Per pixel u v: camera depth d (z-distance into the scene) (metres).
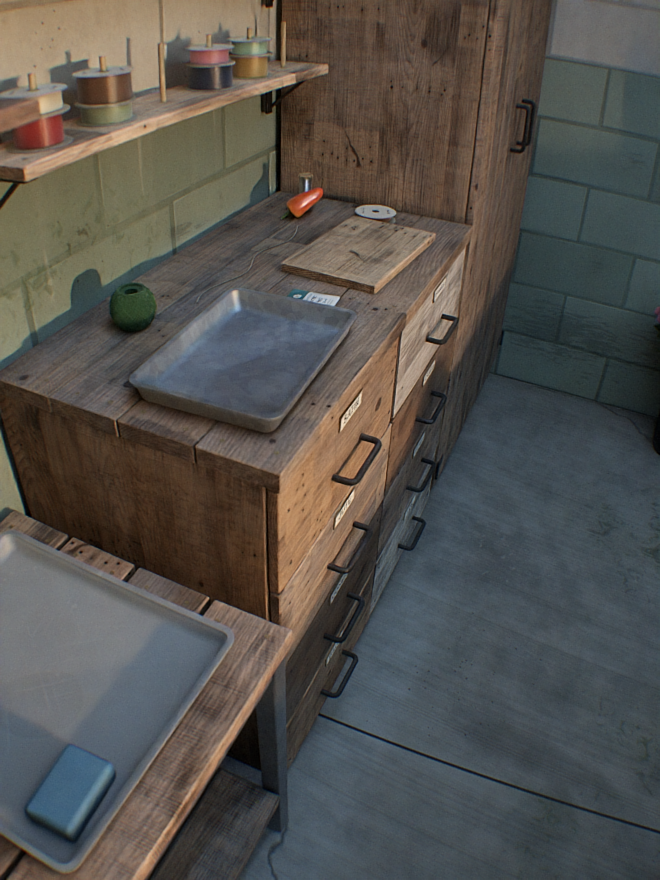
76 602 0.940
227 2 1.257
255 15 1.362
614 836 1.257
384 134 1.483
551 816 1.304
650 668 1.602
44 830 0.671
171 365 0.988
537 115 2.102
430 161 1.473
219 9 1.242
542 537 1.982
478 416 2.464
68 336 1.070
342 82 1.454
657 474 2.218
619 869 1.198
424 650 1.664
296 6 1.395
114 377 0.976
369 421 1.140
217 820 1.109
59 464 1.015
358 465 1.151
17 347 1.038
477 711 1.522
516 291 2.469
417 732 1.480
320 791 1.361
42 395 0.941
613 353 2.426
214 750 0.774
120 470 0.952
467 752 1.437
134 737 0.777
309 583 1.073
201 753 0.770
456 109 1.385
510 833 1.278
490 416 2.466
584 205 2.195
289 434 0.879
